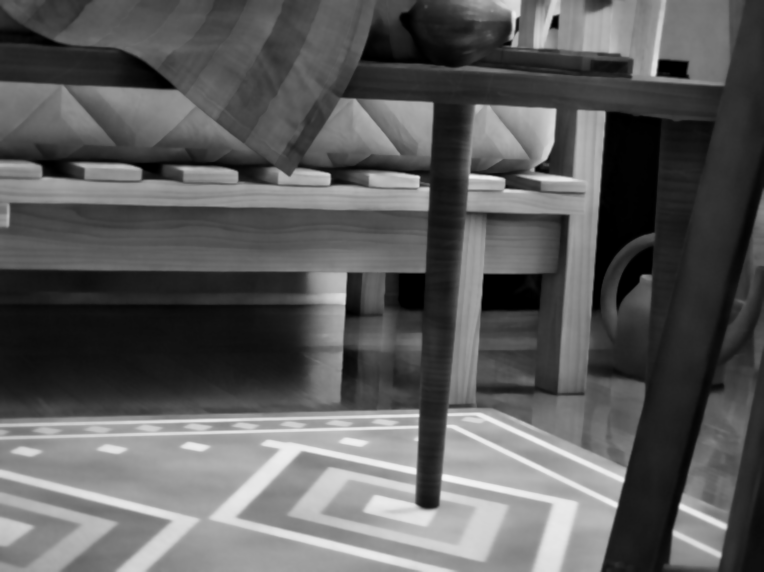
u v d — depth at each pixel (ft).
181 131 7.822
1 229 7.713
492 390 8.761
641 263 11.778
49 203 7.498
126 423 7.488
